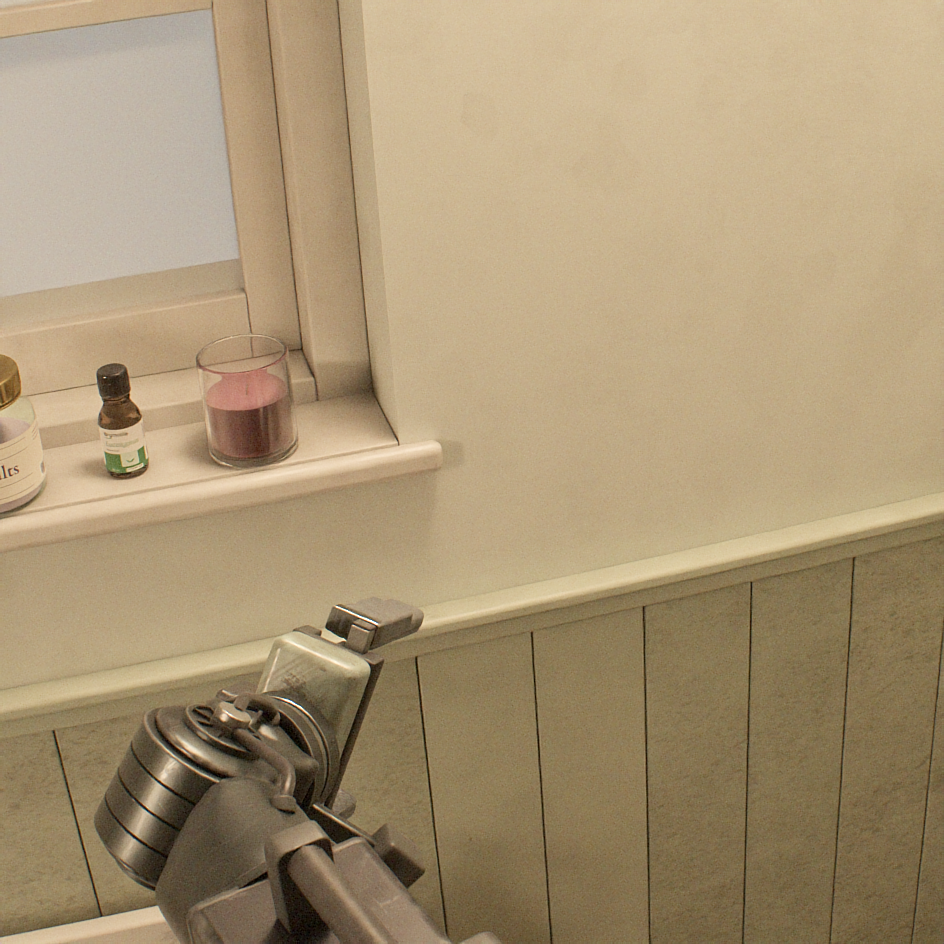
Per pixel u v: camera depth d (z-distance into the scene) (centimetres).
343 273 125.8
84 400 126.0
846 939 159.6
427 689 130.7
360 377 129.7
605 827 142.7
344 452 121.5
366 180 118.0
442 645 128.7
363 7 109.1
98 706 120.7
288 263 129.9
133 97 122.2
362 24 110.0
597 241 121.7
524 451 126.6
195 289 129.8
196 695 123.1
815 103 123.2
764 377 131.2
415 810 135.0
